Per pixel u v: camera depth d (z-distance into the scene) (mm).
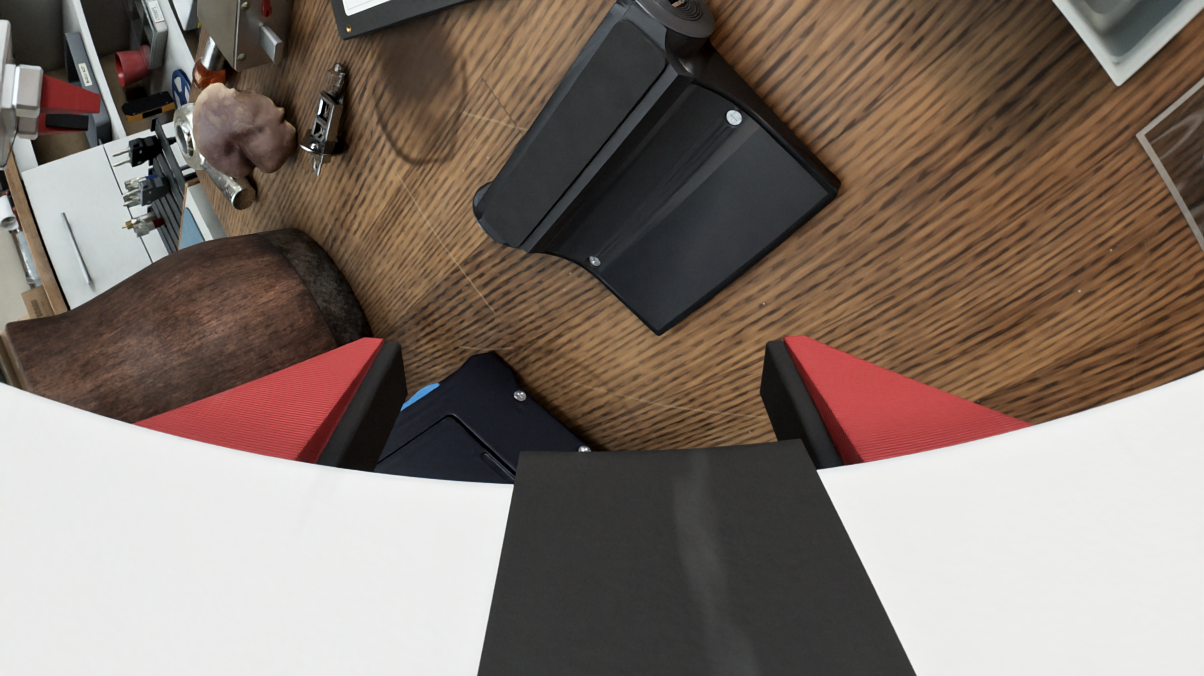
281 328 285
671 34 144
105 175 1159
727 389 187
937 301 138
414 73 241
